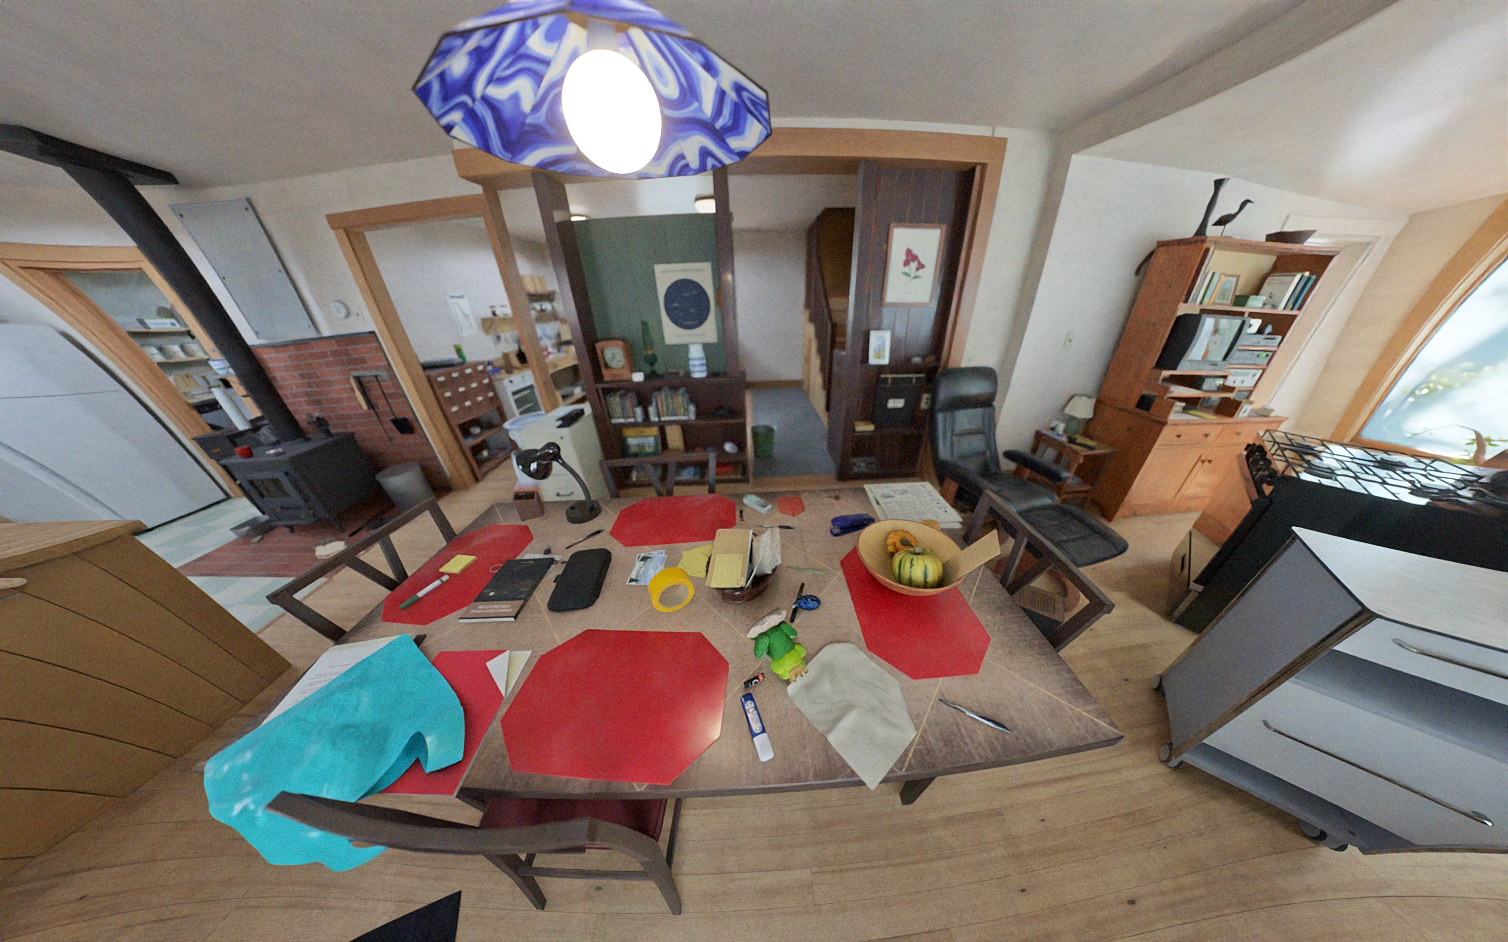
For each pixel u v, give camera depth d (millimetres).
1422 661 584
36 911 780
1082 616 713
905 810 1010
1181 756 970
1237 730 842
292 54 977
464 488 2986
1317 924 698
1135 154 1646
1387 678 698
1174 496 2235
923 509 1234
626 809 708
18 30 933
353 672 661
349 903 774
